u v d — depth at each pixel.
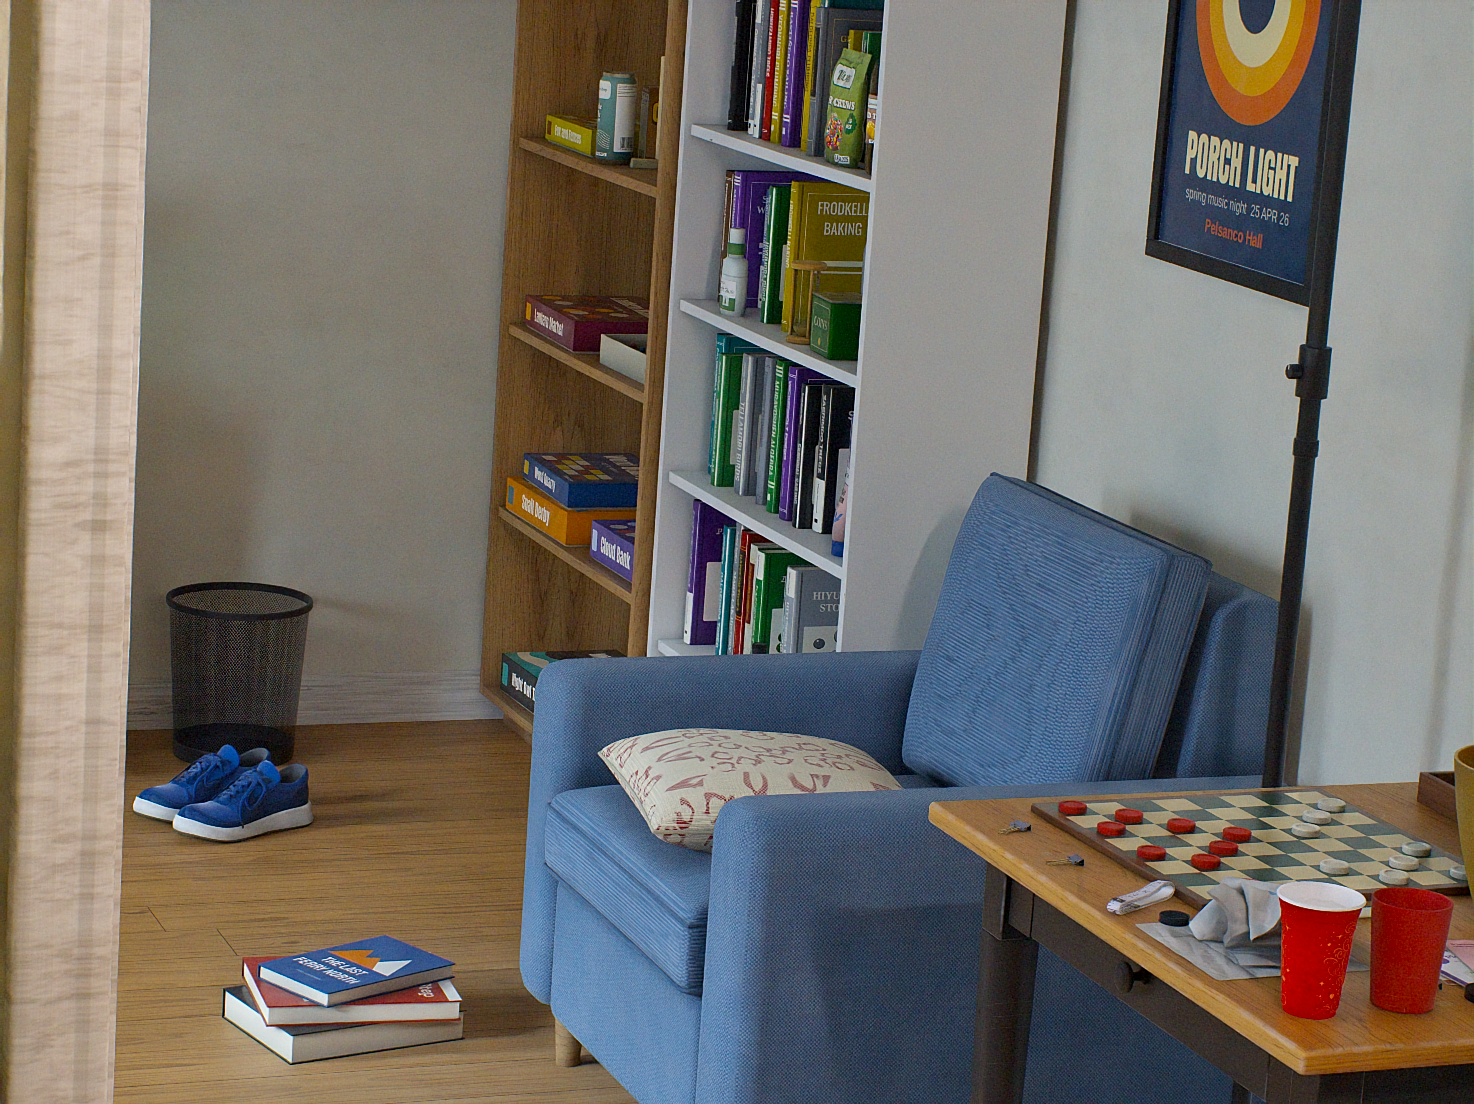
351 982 5.244
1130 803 4.004
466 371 6.956
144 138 1.966
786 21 5.824
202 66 6.651
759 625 5.957
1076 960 3.804
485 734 6.994
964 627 5.066
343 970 5.293
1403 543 4.623
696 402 6.184
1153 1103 4.736
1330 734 4.792
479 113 6.857
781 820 4.473
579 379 6.979
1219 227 5.013
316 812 6.408
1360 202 4.707
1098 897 3.687
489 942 5.771
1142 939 3.561
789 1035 4.523
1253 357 4.962
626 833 4.867
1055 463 5.509
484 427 6.992
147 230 6.679
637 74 6.892
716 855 4.521
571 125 6.657
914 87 5.352
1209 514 5.079
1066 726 4.795
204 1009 5.380
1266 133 4.894
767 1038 4.513
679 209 6.099
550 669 5.136
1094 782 4.698
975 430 5.506
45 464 1.967
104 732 2.017
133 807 6.275
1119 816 3.932
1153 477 5.227
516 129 6.829
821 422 5.753
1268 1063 3.446
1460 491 4.503
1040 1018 4.648
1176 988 3.487
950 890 4.561
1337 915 3.327
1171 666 4.776
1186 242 5.099
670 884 4.681
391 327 6.884
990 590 5.027
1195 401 5.111
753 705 5.179
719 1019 4.525
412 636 7.030
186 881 5.974
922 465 5.486
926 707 5.126
